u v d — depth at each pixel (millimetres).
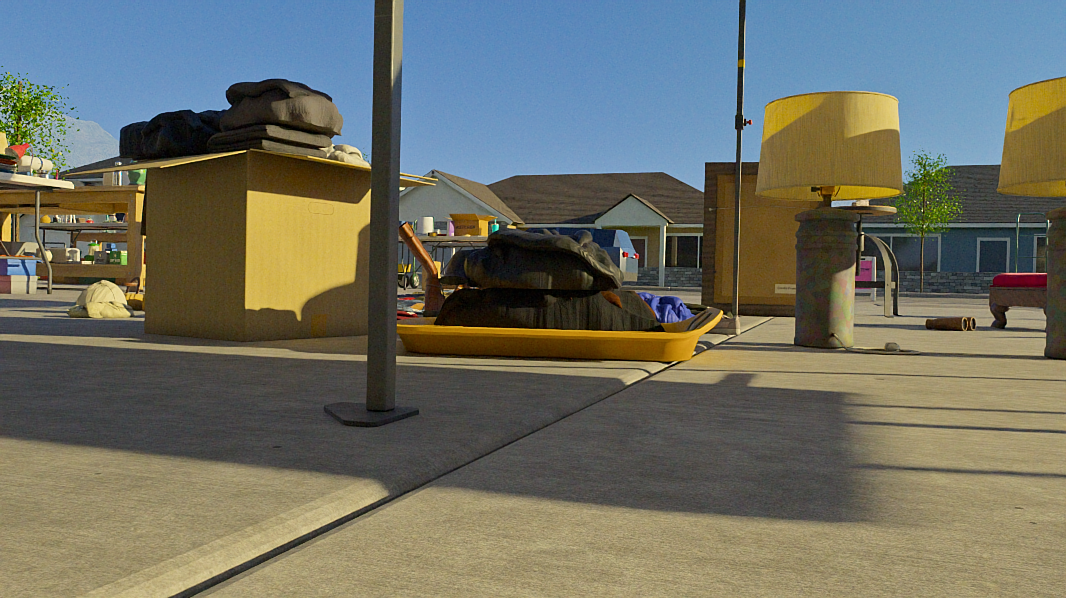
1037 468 737
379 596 405
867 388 1305
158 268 2108
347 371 1377
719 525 539
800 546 499
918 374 1542
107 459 689
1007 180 2004
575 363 1603
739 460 742
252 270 1945
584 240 1810
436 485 627
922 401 1167
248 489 603
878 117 2080
